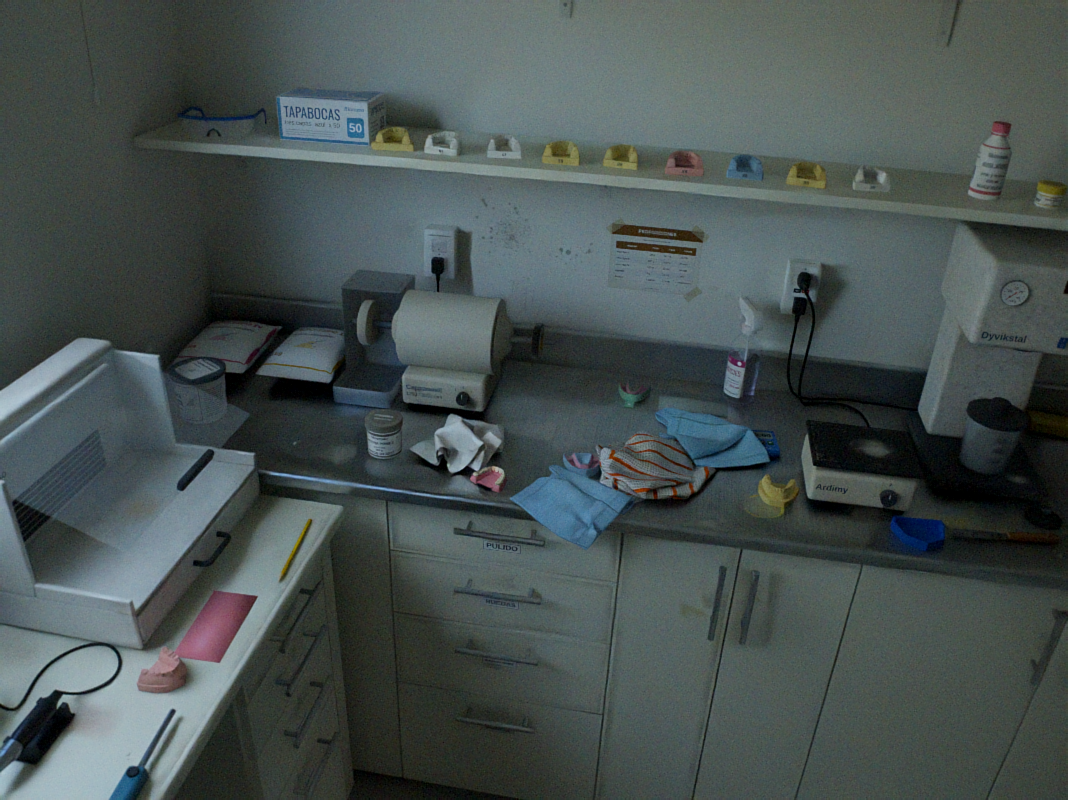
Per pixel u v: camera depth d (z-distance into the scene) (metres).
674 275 1.995
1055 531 1.608
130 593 1.329
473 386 1.853
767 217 1.899
